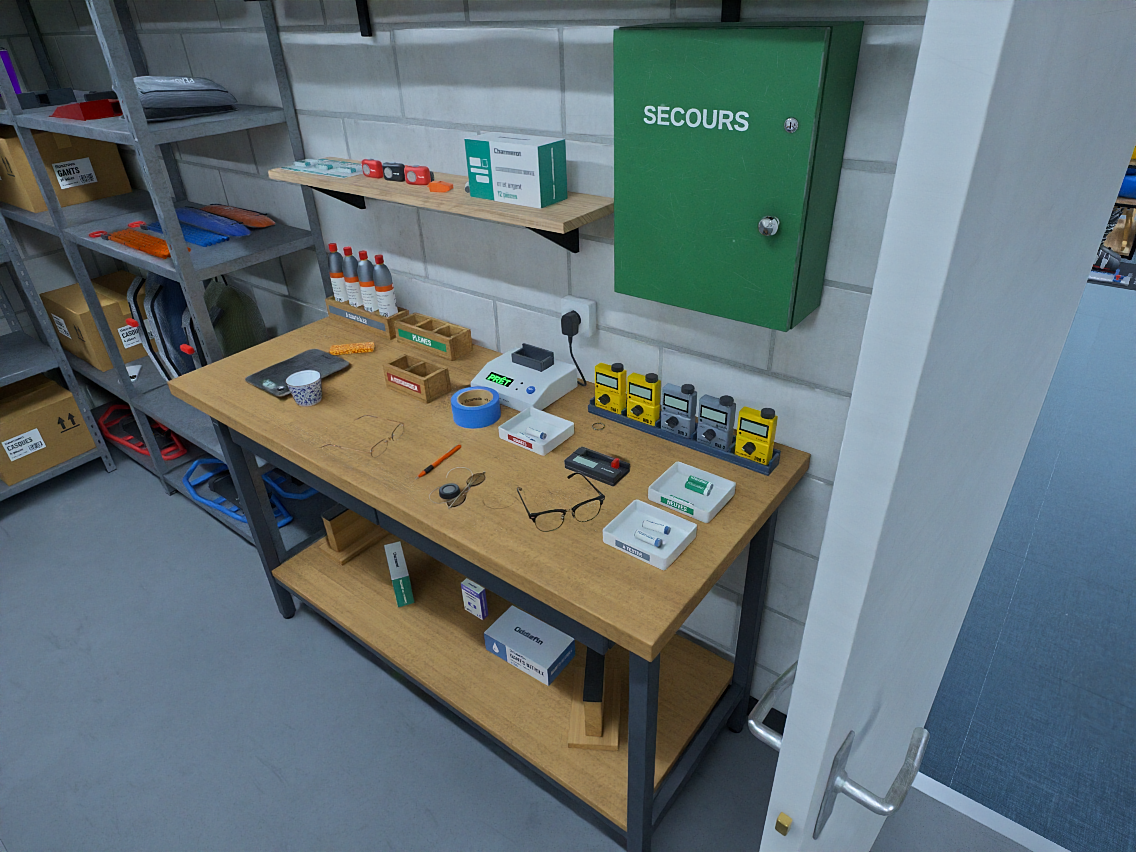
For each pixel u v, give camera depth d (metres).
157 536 2.727
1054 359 1.058
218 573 2.536
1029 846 1.630
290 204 2.255
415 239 1.947
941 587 0.917
